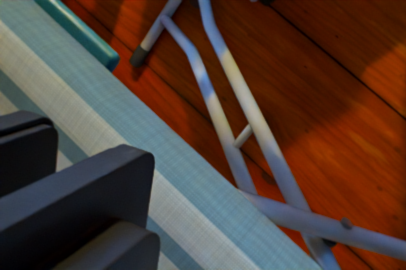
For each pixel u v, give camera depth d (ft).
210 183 0.598
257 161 3.593
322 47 3.221
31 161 0.283
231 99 3.569
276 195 3.594
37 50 0.620
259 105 3.491
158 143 0.602
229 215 0.576
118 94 0.629
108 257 0.216
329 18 3.162
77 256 0.212
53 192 0.208
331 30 3.174
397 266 3.337
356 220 3.385
